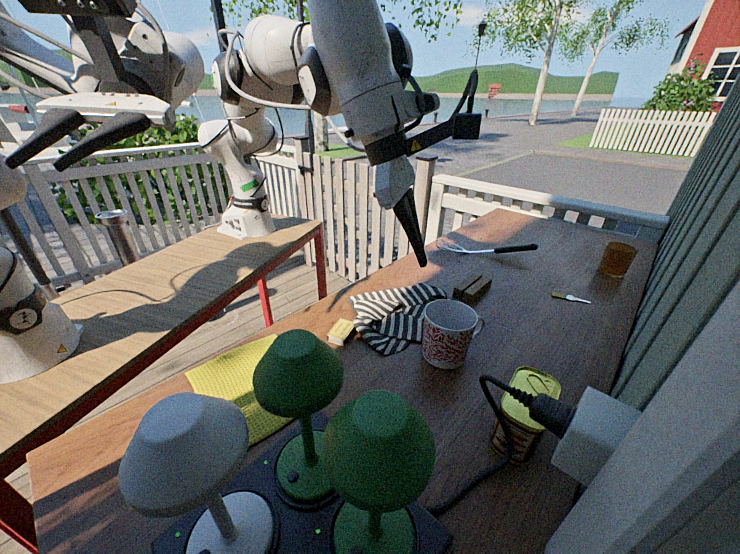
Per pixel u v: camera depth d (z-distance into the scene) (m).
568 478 0.399
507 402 0.401
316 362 0.280
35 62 0.502
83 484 0.387
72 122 0.389
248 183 1.077
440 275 0.841
